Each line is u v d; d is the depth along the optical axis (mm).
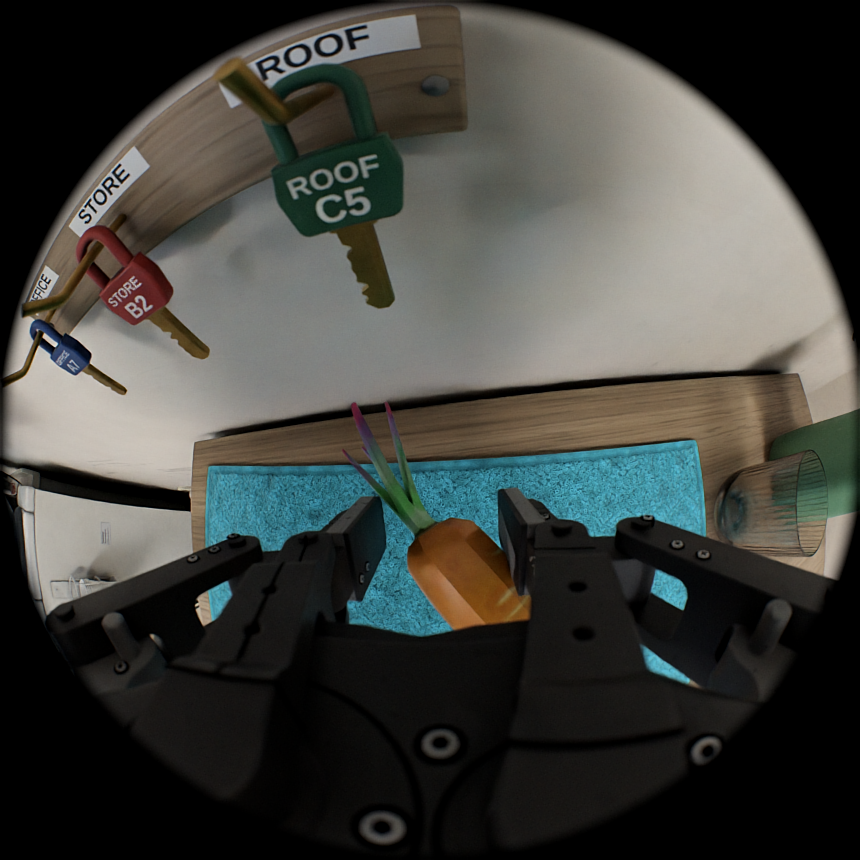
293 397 207
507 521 86
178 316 97
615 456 191
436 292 120
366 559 81
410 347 163
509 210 79
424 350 168
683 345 168
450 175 65
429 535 87
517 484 195
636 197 64
